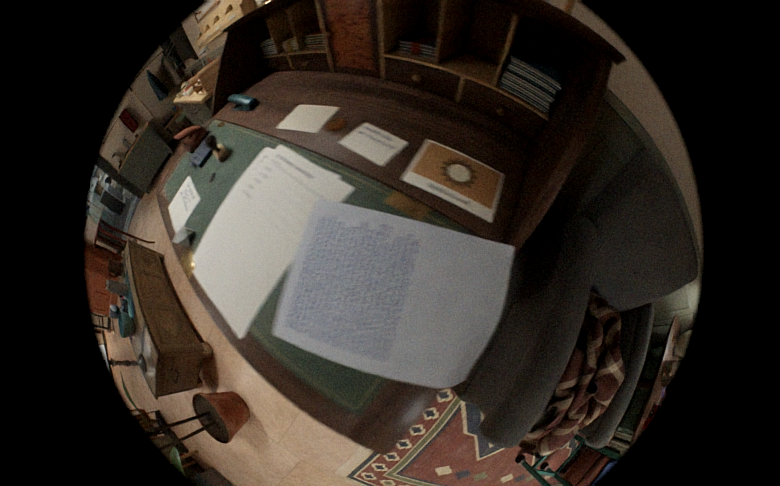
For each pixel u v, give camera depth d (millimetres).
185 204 305
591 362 344
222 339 896
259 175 312
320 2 187
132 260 562
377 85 386
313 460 680
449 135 330
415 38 298
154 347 402
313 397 212
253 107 387
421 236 274
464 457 688
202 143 350
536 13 87
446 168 306
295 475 609
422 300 251
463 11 199
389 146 320
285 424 759
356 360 229
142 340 390
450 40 263
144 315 459
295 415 787
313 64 409
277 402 805
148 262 767
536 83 220
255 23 253
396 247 270
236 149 341
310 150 326
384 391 217
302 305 249
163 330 557
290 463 649
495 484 555
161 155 1281
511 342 505
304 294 253
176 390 498
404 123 339
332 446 731
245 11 237
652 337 510
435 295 252
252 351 227
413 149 319
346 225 279
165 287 831
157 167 1302
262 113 377
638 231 264
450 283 256
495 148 324
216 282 255
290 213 287
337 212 285
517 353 442
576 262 375
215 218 290
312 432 756
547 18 83
